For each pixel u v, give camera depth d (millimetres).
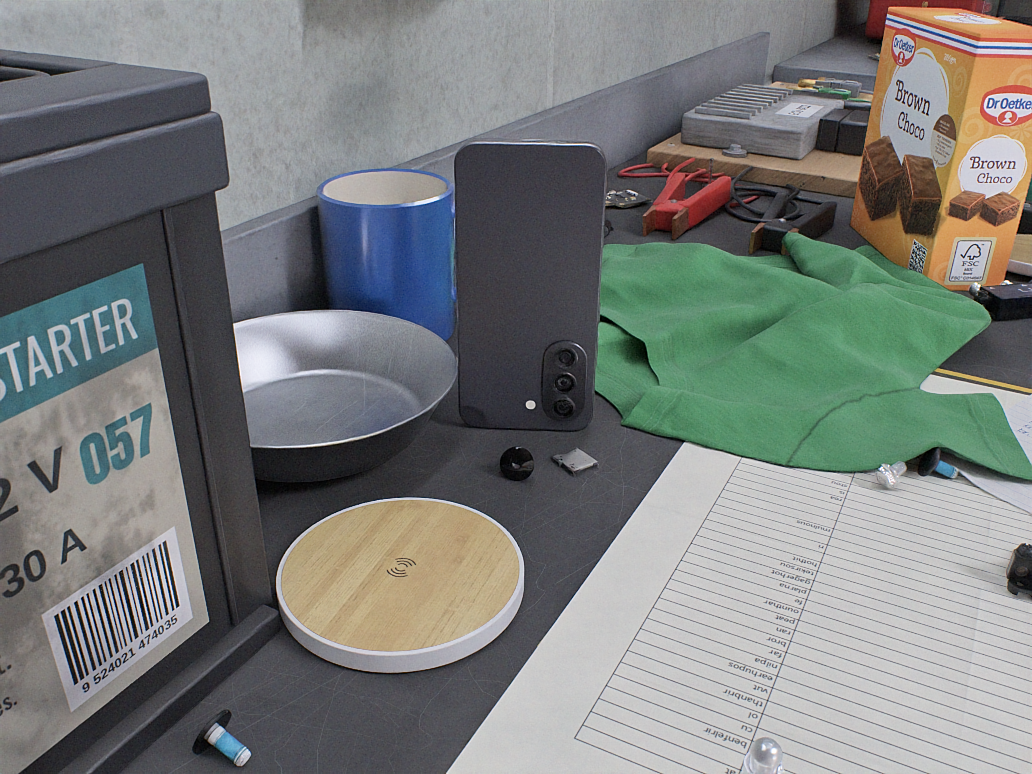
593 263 454
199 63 496
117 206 254
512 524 427
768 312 585
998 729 323
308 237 583
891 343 565
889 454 474
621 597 382
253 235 540
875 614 375
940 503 444
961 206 654
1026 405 530
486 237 451
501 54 758
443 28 680
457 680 342
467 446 486
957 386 550
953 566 402
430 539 400
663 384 542
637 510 436
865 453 477
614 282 637
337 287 563
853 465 467
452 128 723
